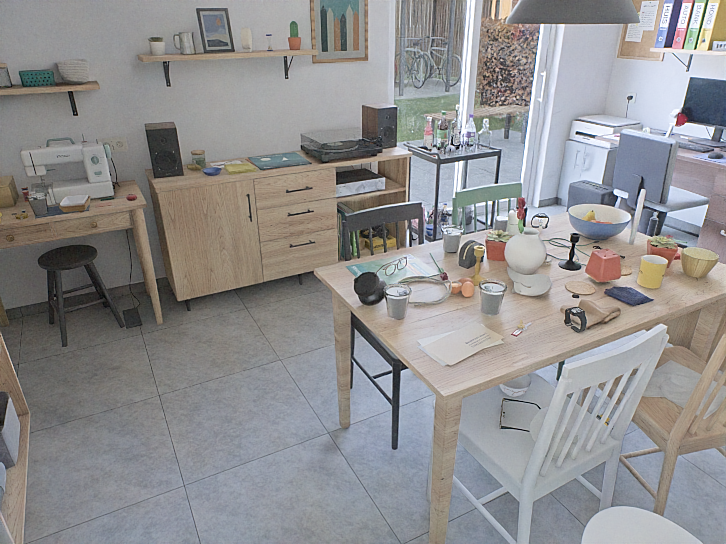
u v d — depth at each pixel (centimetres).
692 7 368.6
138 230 282.0
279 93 337.8
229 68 318.1
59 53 276.8
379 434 227.9
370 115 348.4
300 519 190.1
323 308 325.0
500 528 162.4
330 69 347.0
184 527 187.5
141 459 216.2
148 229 333.1
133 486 203.9
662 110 431.7
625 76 454.0
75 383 260.9
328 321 311.3
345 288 187.6
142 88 300.8
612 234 218.4
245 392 253.7
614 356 128.6
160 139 288.2
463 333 160.1
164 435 228.3
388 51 360.7
